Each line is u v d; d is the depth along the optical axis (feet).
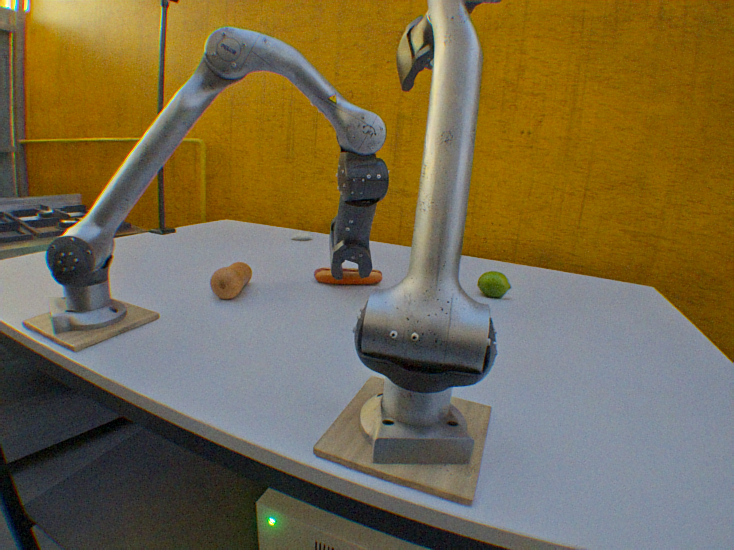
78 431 4.602
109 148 6.094
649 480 1.074
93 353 1.553
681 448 1.219
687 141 3.245
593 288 3.234
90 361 1.489
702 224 3.343
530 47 3.593
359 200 2.159
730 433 1.290
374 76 4.237
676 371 1.801
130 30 5.422
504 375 1.699
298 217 4.989
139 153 1.650
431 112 1.110
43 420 4.204
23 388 3.966
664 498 0.997
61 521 2.856
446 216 1.086
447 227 1.088
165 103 5.432
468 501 0.982
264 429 1.234
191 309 2.123
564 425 1.357
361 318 1.164
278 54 1.710
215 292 2.254
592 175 3.649
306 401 1.407
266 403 1.371
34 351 1.681
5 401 3.808
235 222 4.918
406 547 2.461
